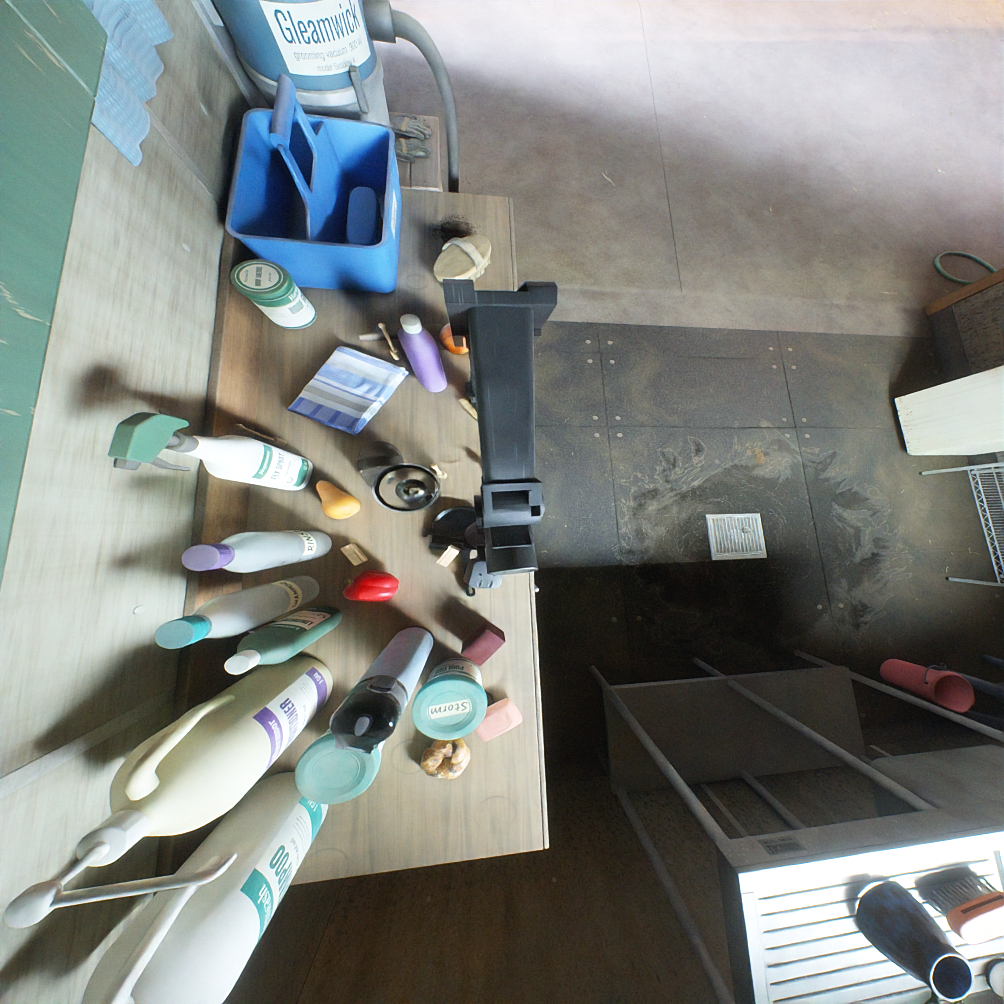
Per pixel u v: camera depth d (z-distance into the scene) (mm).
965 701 1420
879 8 2469
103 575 373
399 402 644
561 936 800
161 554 441
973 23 2569
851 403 1838
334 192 632
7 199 109
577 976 729
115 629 384
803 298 1936
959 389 1569
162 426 339
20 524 308
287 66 562
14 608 302
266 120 587
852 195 2118
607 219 1874
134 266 419
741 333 1834
